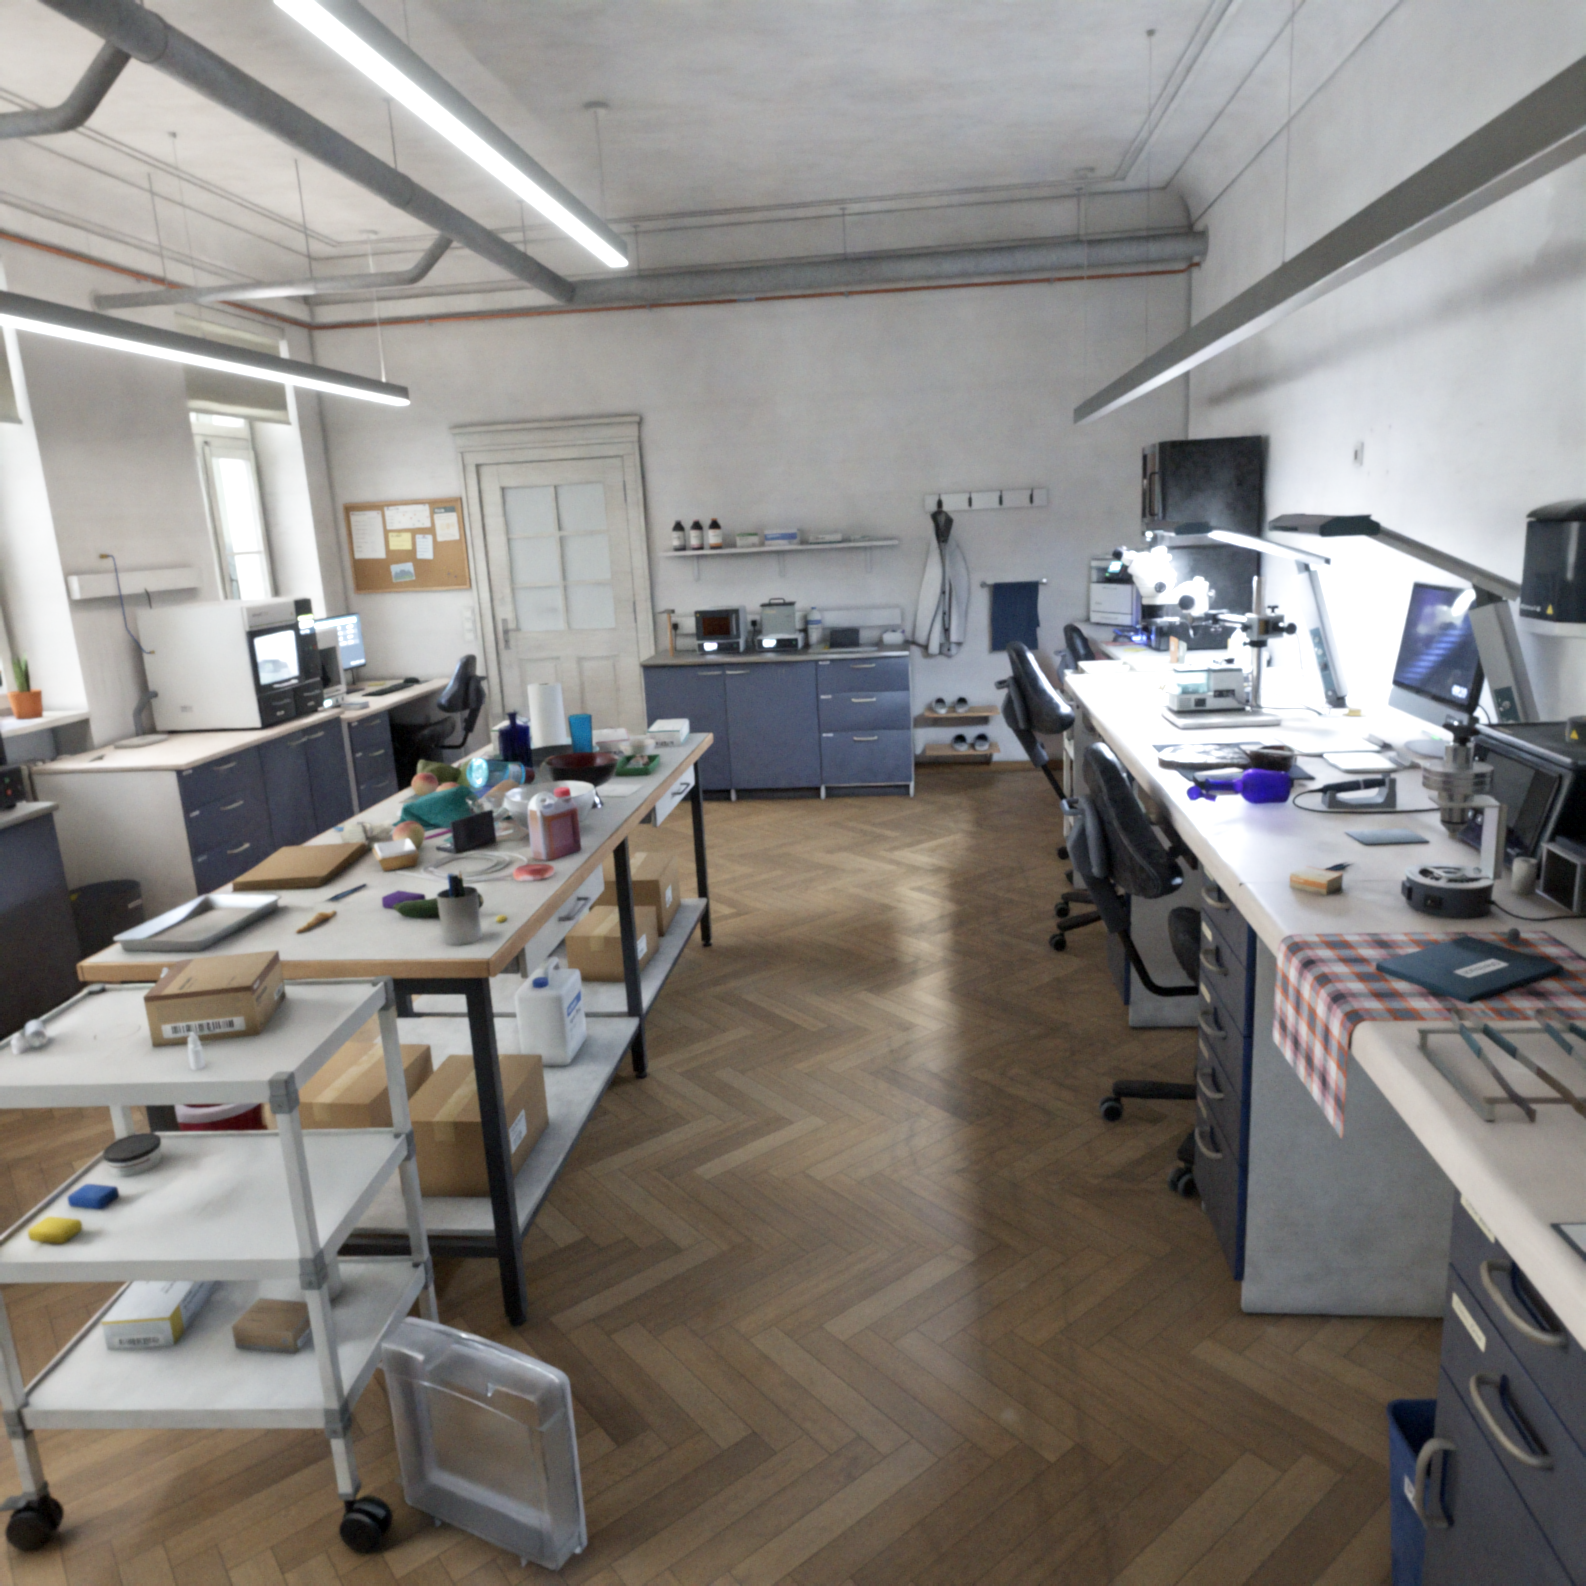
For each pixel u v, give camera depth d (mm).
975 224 6766
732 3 3893
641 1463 2122
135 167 5220
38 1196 3120
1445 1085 1415
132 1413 1937
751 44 4236
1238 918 2301
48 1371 2045
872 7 3981
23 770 5018
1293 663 5042
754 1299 2553
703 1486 2064
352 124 4829
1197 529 3949
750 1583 1871
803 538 7318
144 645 5577
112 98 4418
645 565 7436
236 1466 2166
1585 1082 1404
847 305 6976
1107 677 4848
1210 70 4741
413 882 2794
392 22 3898
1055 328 6882
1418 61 3632
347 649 7297
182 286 6080
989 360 6962
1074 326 6869
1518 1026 1557
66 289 5267
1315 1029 1746
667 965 3952
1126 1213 2789
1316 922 1972
